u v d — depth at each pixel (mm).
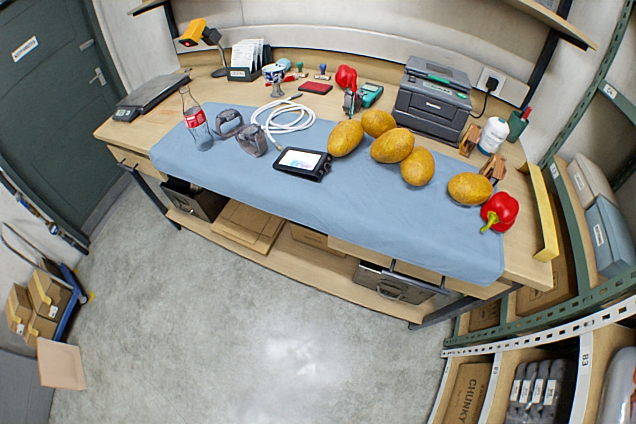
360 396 914
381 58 651
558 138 547
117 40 855
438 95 457
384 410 866
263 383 938
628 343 191
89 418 568
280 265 1084
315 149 510
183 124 592
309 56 756
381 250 438
